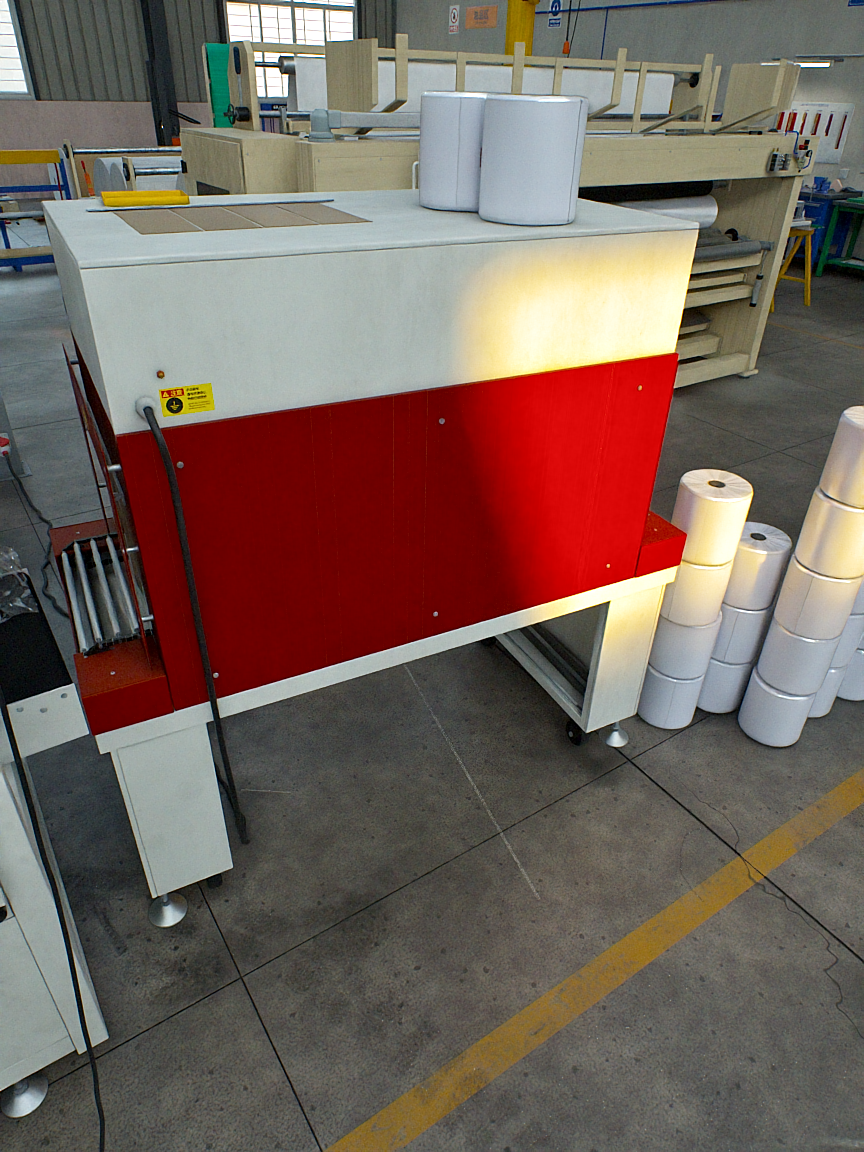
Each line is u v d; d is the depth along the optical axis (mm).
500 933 1908
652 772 2371
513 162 1421
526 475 1681
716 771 2381
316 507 1476
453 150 1549
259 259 1215
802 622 2225
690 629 2301
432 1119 1561
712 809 2254
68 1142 1513
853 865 2102
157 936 1880
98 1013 1520
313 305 1292
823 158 9025
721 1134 1551
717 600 2243
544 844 2136
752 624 2389
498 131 1414
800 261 9614
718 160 4461
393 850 2107
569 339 1569
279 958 1840
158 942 1867
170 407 1267
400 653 1777
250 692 1630
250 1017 1723
